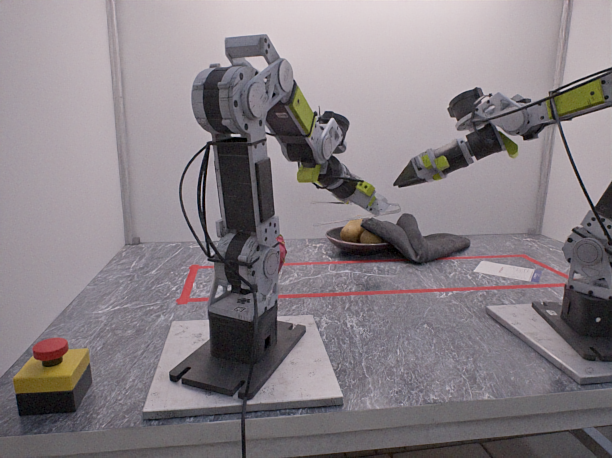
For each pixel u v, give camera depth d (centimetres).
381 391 60.0
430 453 145.8
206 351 65.3
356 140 134.6
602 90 66.7
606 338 70.7
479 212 146.0
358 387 60.9
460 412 58.4
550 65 137.6
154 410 53.4
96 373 63.3
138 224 131.2
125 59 120.2
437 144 138.5
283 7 122.8
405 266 113.5
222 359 63.2
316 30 125.5
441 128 137.4
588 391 60.7
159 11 118.7
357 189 91.0
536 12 133.1
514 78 137.0
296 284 99.8
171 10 119.0
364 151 135.7
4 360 62.8
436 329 78.5
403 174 90.0
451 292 96.1
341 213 139.3
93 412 54.8
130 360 66.9
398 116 134.6
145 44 120.1
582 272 71.8
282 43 125.0
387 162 137.6
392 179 139.1
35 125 74.1
